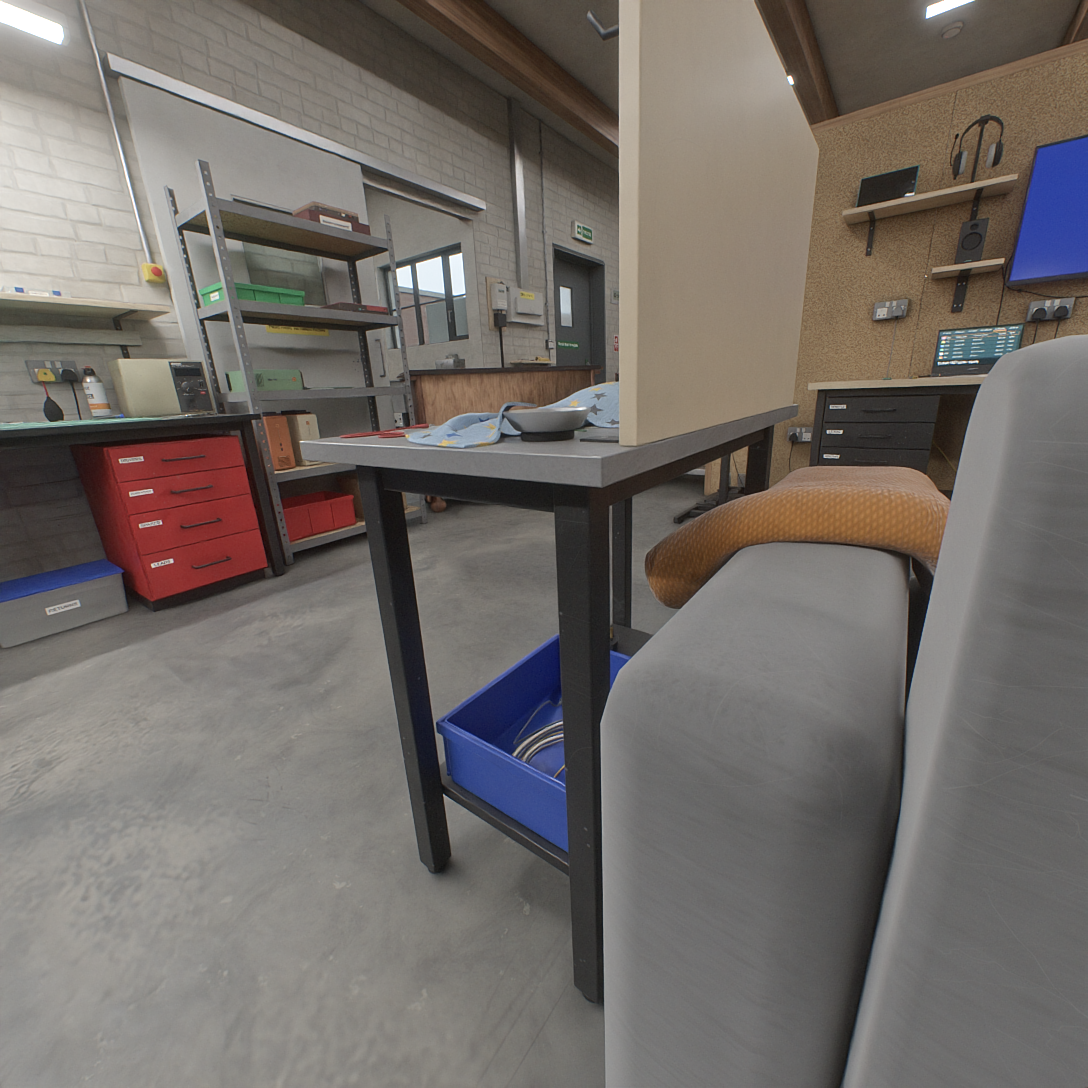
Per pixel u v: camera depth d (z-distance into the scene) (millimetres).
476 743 718
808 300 2826
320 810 966
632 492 521
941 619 204
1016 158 2217
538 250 4357
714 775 241
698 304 481
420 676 724
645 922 294
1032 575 133
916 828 178
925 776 175
